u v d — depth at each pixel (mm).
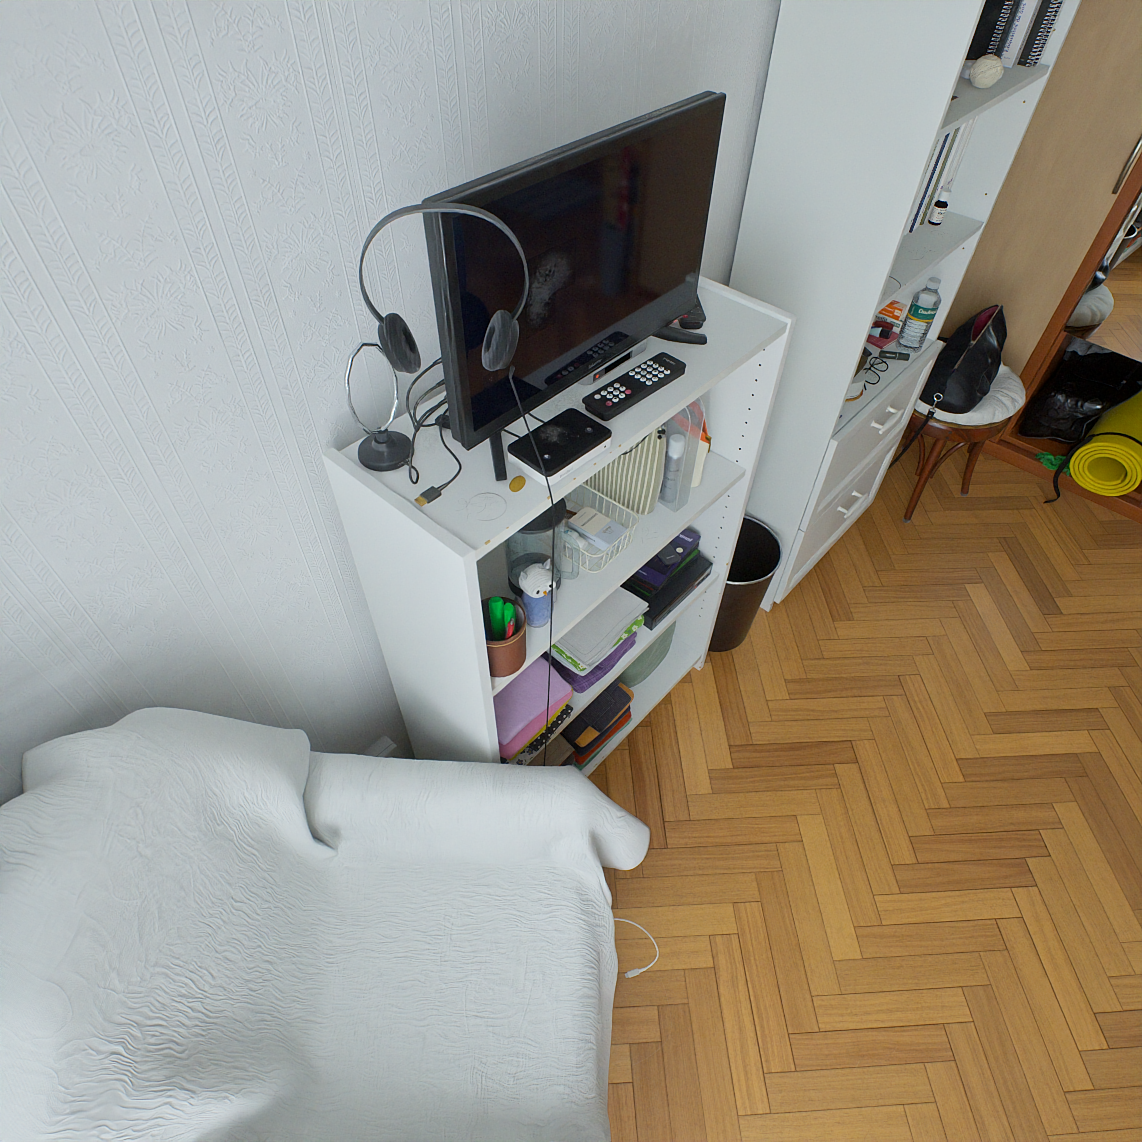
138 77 649
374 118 835
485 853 1182
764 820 1751
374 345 878
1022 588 2246
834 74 1255
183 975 857
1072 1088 1407
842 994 1509
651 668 1877
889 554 2330
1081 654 2087
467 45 874
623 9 1024
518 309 800
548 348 955
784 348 1272
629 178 900
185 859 868
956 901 1635
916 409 2172
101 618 906
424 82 858
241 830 985
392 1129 1003
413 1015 1094
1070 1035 1466
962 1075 1419
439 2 821
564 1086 1035
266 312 860
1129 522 2448
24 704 887
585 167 833
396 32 802
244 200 775
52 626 862
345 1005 1100
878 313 1993
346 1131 996
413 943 1160
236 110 723
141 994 789
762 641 2097
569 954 1151
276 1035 1006
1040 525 2430
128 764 811
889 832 1736
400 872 1229
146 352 781
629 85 1110
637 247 986
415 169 910
